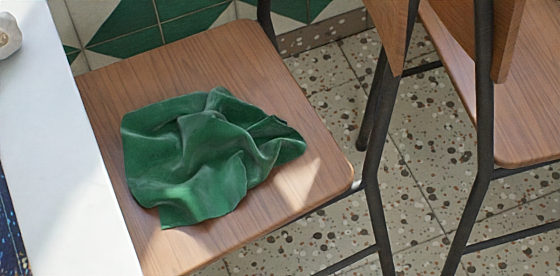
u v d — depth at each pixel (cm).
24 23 112.8
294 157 134.6
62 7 165.9
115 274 94.2
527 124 135.8
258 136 135.9
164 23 179.0
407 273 173.2
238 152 133.8
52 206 98.9
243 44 146.6
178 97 137.3
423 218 179.2
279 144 132.0
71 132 103.9
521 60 142.0
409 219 179.2
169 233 129.3
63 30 170.5
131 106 141.3
